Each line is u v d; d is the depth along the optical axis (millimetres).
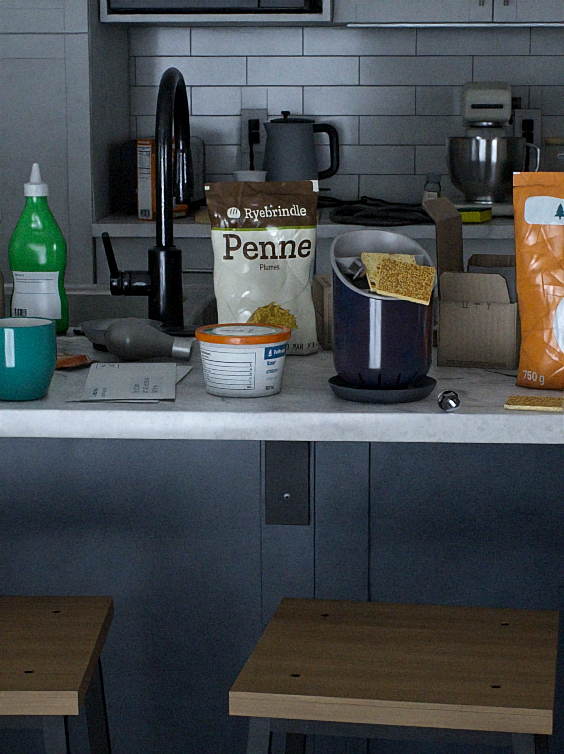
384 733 1804
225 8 4292
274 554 2430
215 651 2469
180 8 4287
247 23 4462
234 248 2222
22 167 4248
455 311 2172
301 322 2252
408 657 1907
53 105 4217
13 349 1935
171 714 2489
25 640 1965
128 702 2490
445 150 4757
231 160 4799
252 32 4736
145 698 2488
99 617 2047
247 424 1905
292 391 2022
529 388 2038
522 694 1793
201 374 2135
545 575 2420
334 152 4620
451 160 4377
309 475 2408
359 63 4733
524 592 2426
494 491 2404
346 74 4739
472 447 2395
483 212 4209
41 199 2424
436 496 2410
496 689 1808
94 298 2942
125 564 2456
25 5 4181
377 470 2409
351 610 2072
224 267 2226
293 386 2053
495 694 1794
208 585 2453
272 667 1876
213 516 2436
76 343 2377
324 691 1803
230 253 2223
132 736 2499
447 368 2175
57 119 4222
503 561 2420
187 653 2472
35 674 1855
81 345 2360
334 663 1888
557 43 4689
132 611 2467
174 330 2431
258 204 2233
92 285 3012
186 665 2475
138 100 4787
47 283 2434
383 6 4382
